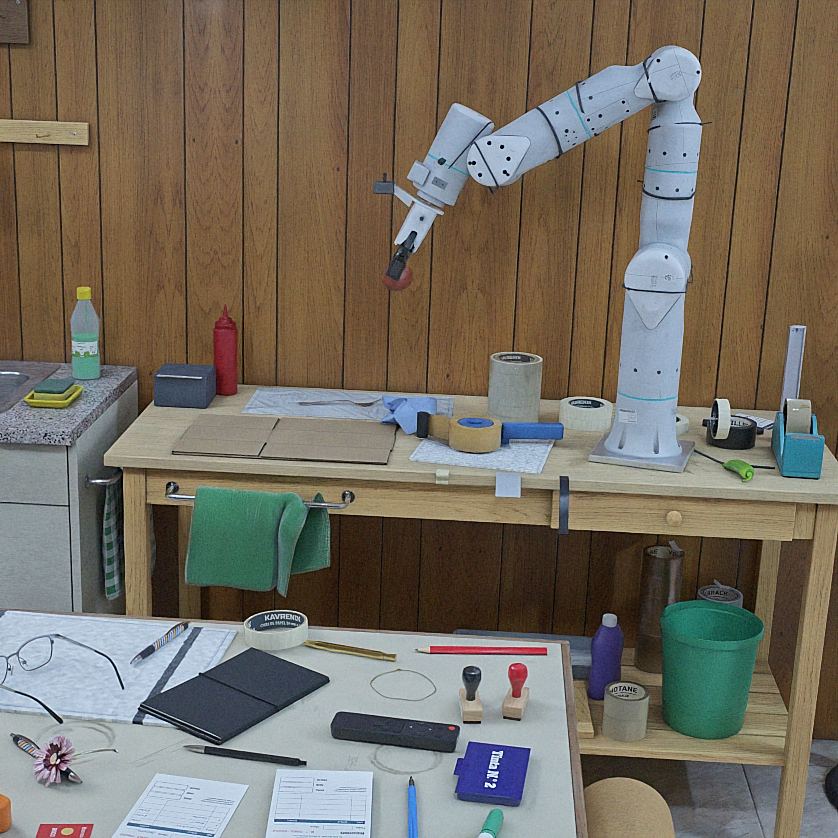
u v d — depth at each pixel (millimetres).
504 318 3365
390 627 3602
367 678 1816
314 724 1696
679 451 2969
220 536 2869
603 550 3510
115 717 1686
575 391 3403
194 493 2935
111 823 1479
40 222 3368
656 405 2917
